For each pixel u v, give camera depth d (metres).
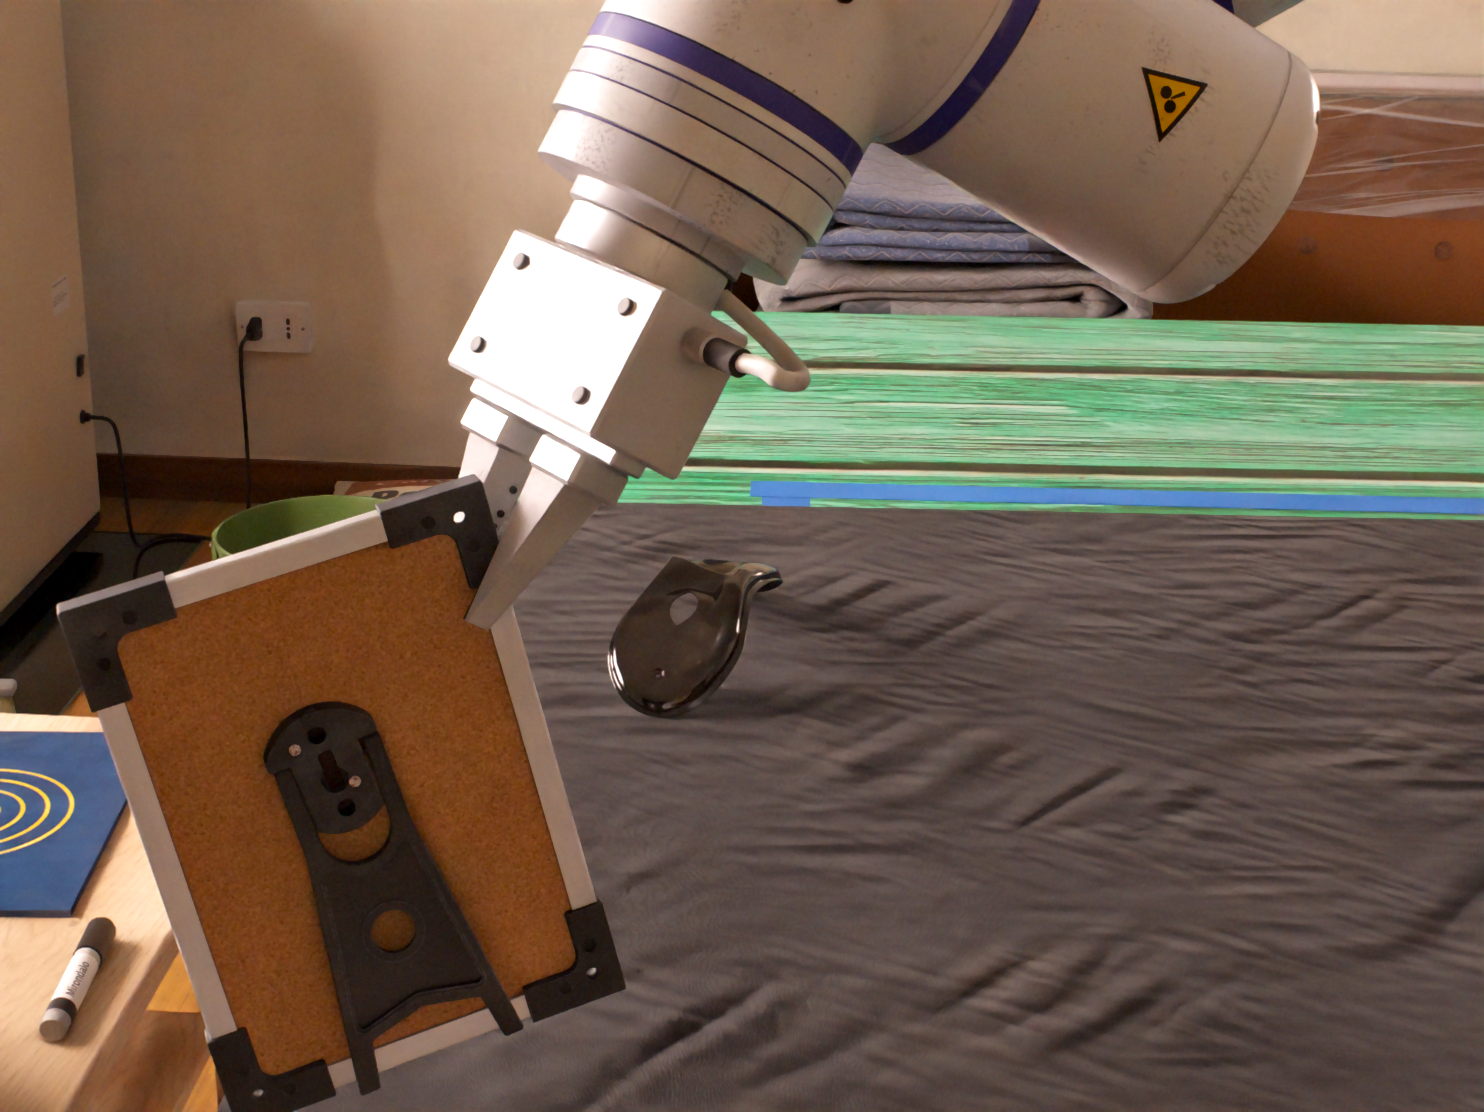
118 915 1.788
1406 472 1.674
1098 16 0.788
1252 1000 1.007
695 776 1.198
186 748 0.790
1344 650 1.366
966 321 2.033
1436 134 3.333
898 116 0.799
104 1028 1.642
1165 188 0.809
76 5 3.659
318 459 3.889
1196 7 0.813
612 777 1.195
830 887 1.092
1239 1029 0.985
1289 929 1.064
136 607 0.771
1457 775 1.215
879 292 2.985
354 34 3.644
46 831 1.899
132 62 3.684
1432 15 3.519
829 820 1.155
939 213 2.938
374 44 3.647
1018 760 1.222
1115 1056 0.964
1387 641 1.380
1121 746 1.240
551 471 0.782
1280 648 1.367
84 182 3.756
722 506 1.577
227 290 3.800
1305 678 1.328
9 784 1.975
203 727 0.790
